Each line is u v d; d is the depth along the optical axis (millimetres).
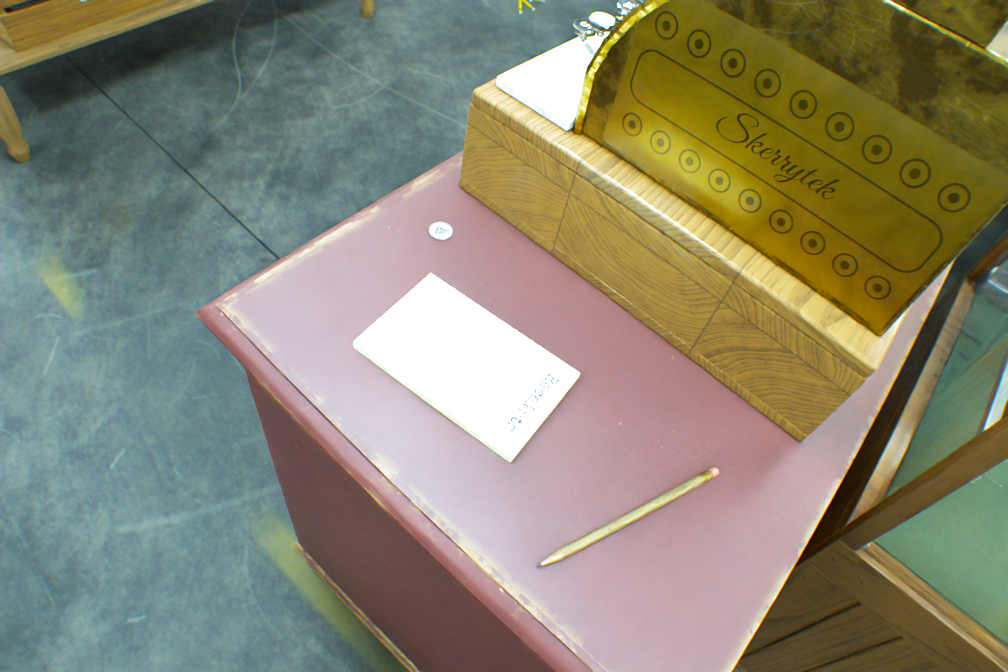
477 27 2306
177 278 1460
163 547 1106
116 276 1437
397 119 1918
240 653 1026
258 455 1241
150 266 1468
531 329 592
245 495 1189
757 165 482
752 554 491
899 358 639
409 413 523
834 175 445
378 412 519
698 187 529
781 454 550
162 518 1137
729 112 475
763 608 466
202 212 1591
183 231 1545
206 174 1672
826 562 708
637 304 607
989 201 383
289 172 1720
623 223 565
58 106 1751
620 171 558
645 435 542
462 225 657
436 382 534
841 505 756
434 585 597
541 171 598
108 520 1117
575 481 508
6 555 1052
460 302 588
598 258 609
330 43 2116
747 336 538
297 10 2216
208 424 1262
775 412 562
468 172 668
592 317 610
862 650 763
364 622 988
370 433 507
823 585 732
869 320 485
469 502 485
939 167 394
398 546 604
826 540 711
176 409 1269
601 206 572
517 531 477
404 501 482
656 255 559
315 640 1058
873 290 470
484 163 644
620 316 616
